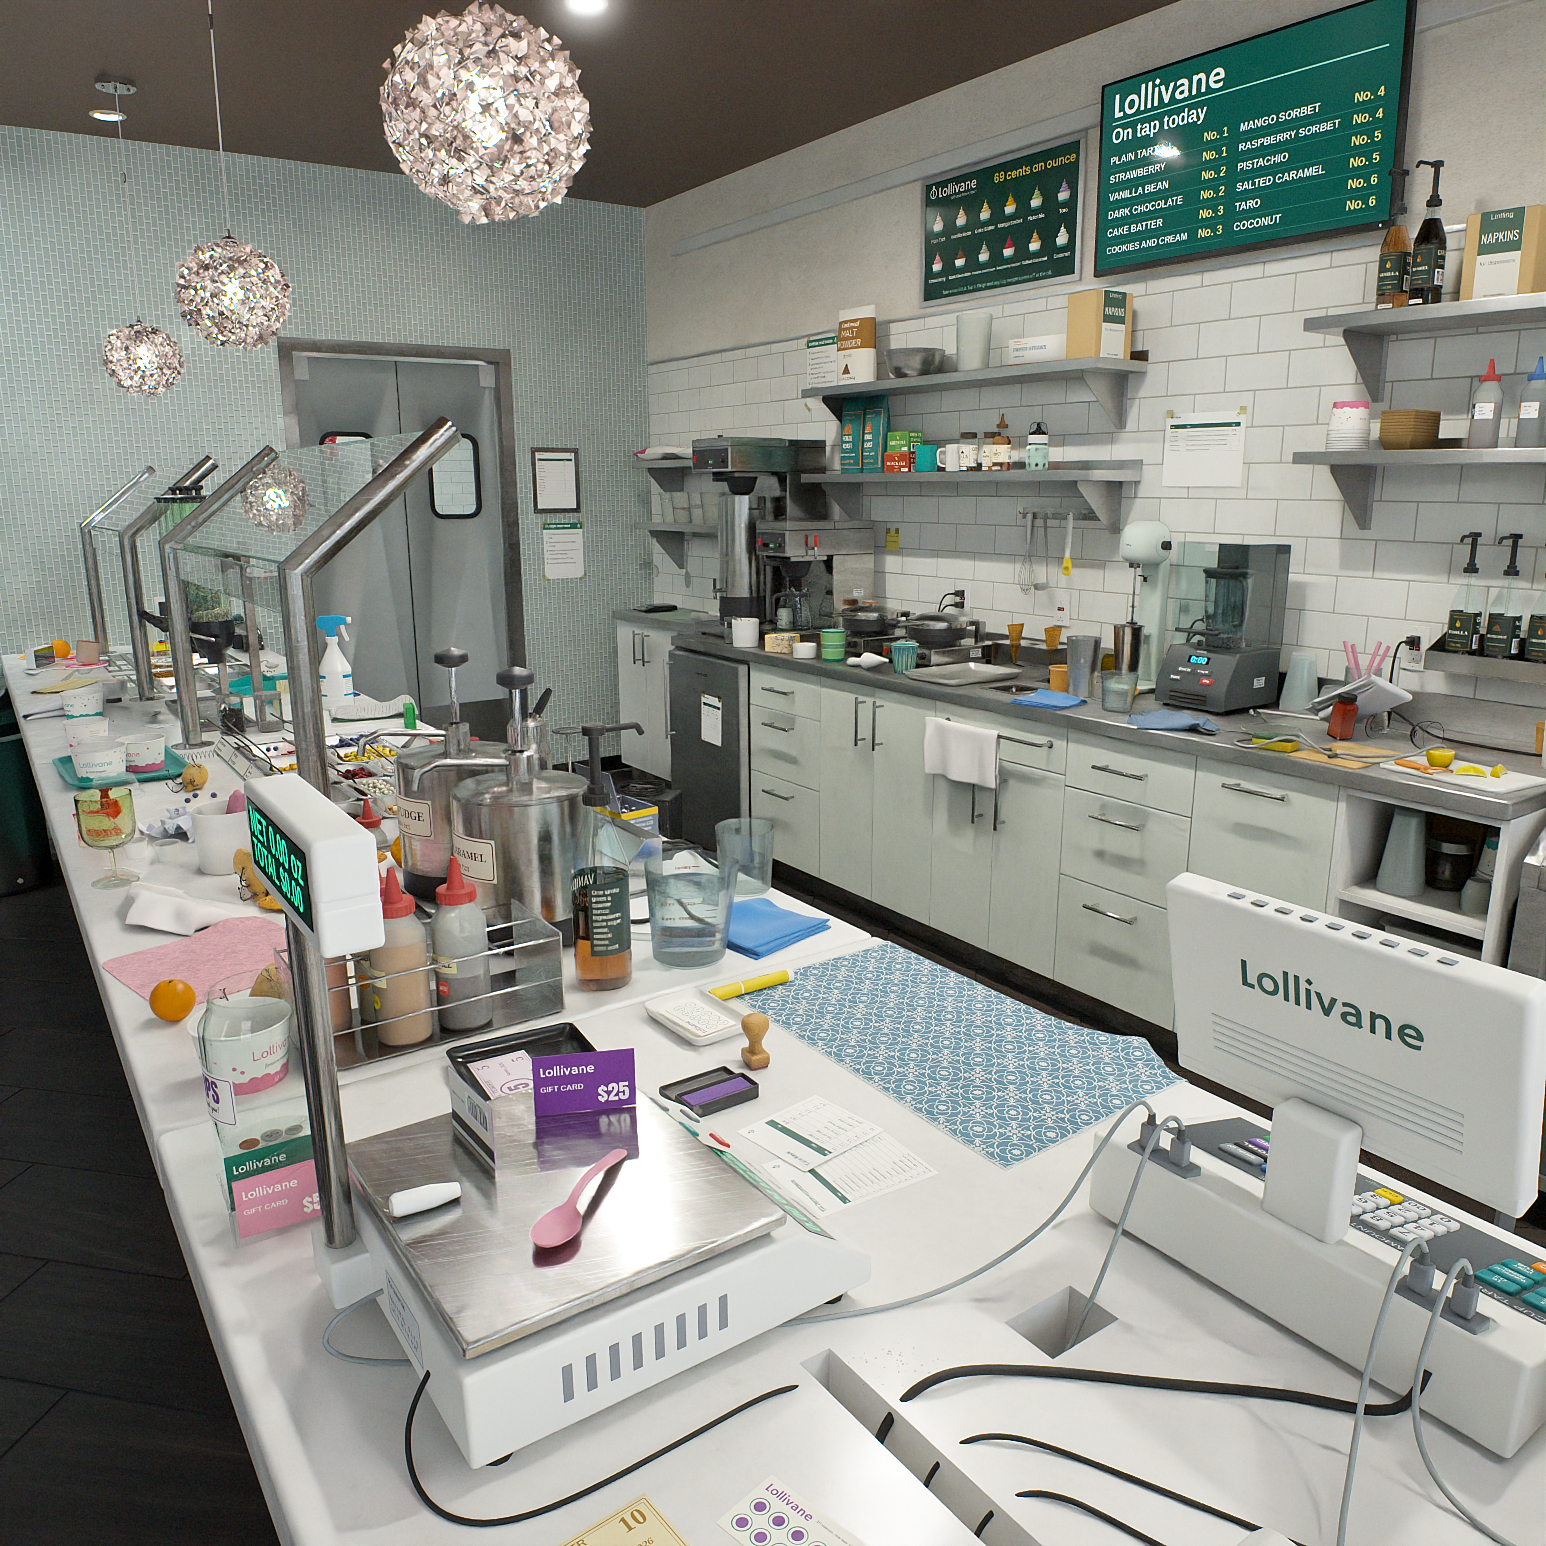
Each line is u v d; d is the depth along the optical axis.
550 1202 0.862
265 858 0.809
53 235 4.469
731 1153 1.026
